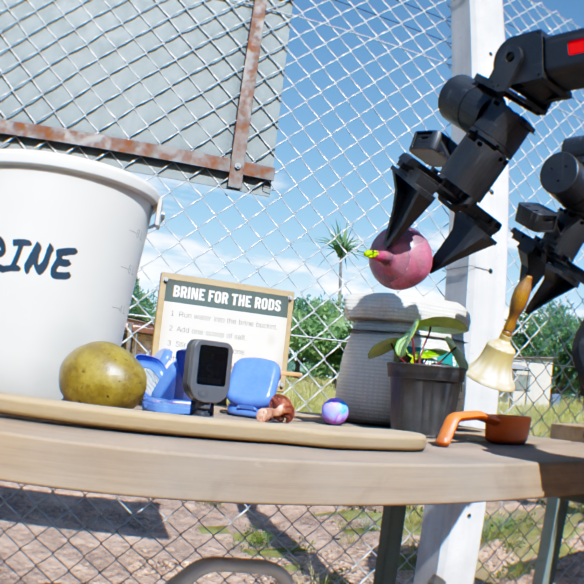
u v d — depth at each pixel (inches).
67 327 25.59
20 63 50.77
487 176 26.19
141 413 20.04
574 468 22.36
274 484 18.12
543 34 23.56
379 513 126.42
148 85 55.09
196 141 56.30
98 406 19.69
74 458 16.20
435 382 30.41
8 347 24.51
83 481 16.22
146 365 33.56
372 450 22.90
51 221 25.00
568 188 30.64
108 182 26.37
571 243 32.79
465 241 28.34
